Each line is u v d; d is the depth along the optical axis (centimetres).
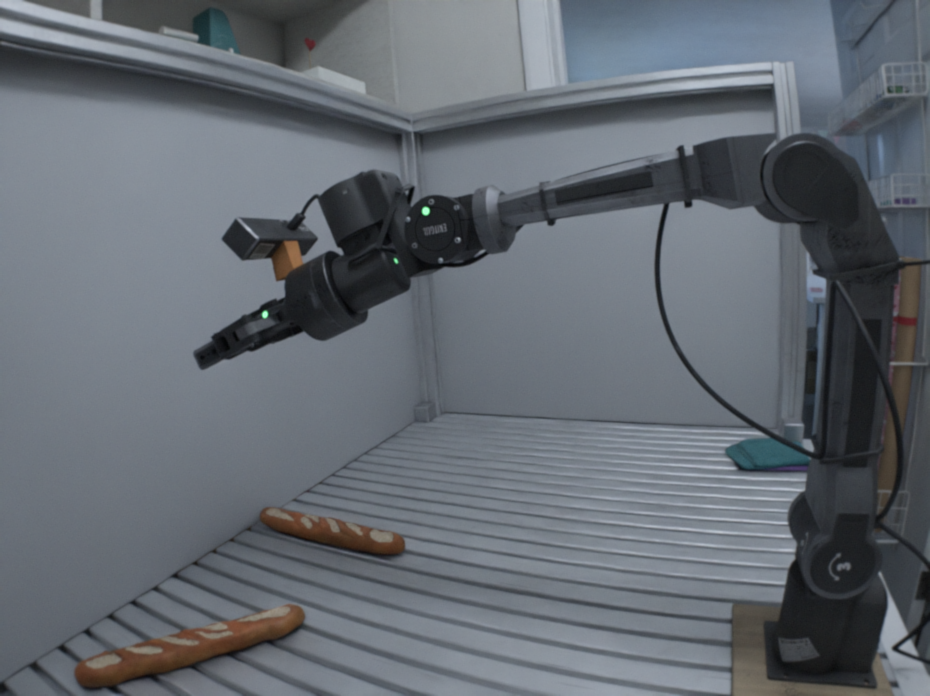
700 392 100.2
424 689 43.0
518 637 49.9
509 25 109.5
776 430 93.8
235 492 72.8
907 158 111.9
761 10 246.6
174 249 63.2
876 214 29.2
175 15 102.7
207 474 68.3
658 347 102.0
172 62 56.1
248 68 67.7
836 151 28.7
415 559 64.6
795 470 76.2
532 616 52.8
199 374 67.4
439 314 121.0
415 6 118.0
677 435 97.5
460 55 116.1
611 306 104.3
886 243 29.7
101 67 50.9
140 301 58.9
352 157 97.6
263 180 77.1
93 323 53.2
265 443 78.5
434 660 46.7
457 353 121.1
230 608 55.4
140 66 54.3
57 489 48.6
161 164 60.4
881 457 119.2
